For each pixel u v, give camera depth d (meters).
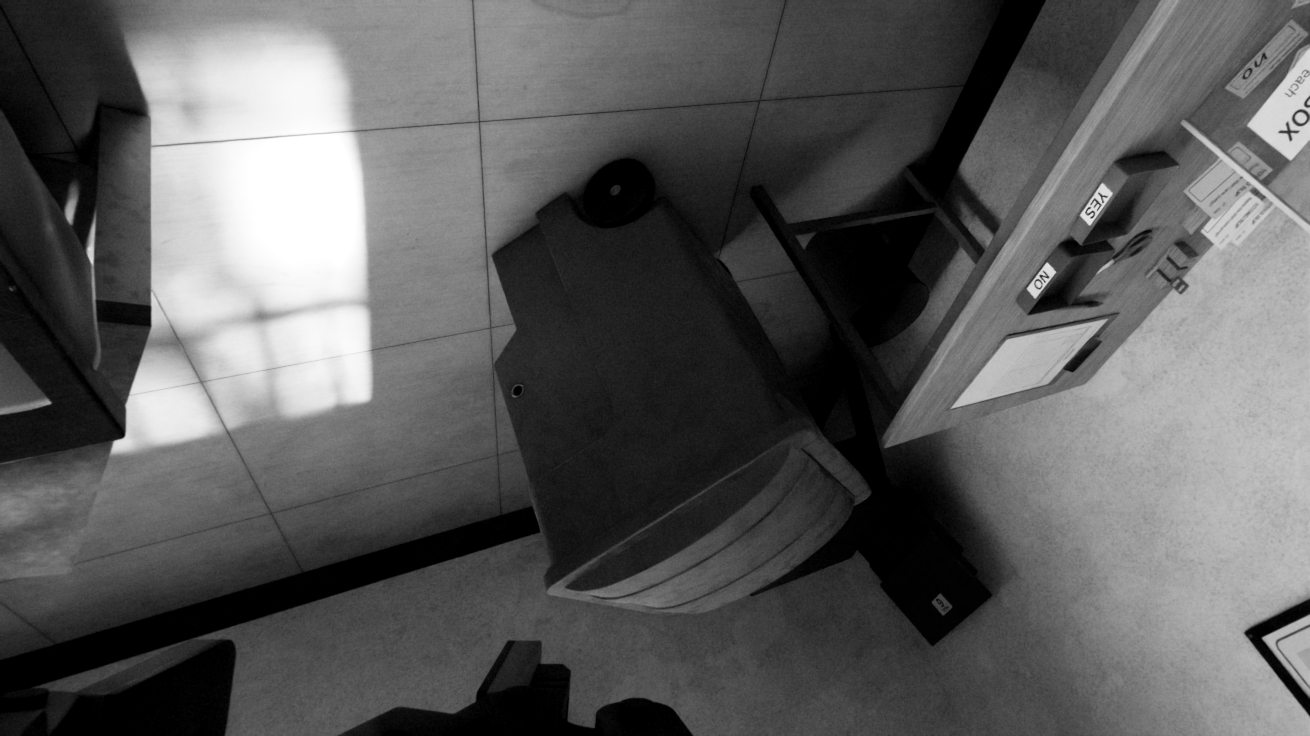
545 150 1.542
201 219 1.343
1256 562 1.498
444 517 2.461
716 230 1.954
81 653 2.097
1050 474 1.938
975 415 1.599
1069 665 2.009
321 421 1.870
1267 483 1.448
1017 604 2.145
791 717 2.397
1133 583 1.773
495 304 1.817
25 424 0.605
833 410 2.849
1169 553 1.671
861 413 2.348
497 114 1.434
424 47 1.280
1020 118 1.804
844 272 2.038
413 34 1.256
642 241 1.509
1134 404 1.677
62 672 2.061
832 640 2.584
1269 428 1.425
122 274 0.969
